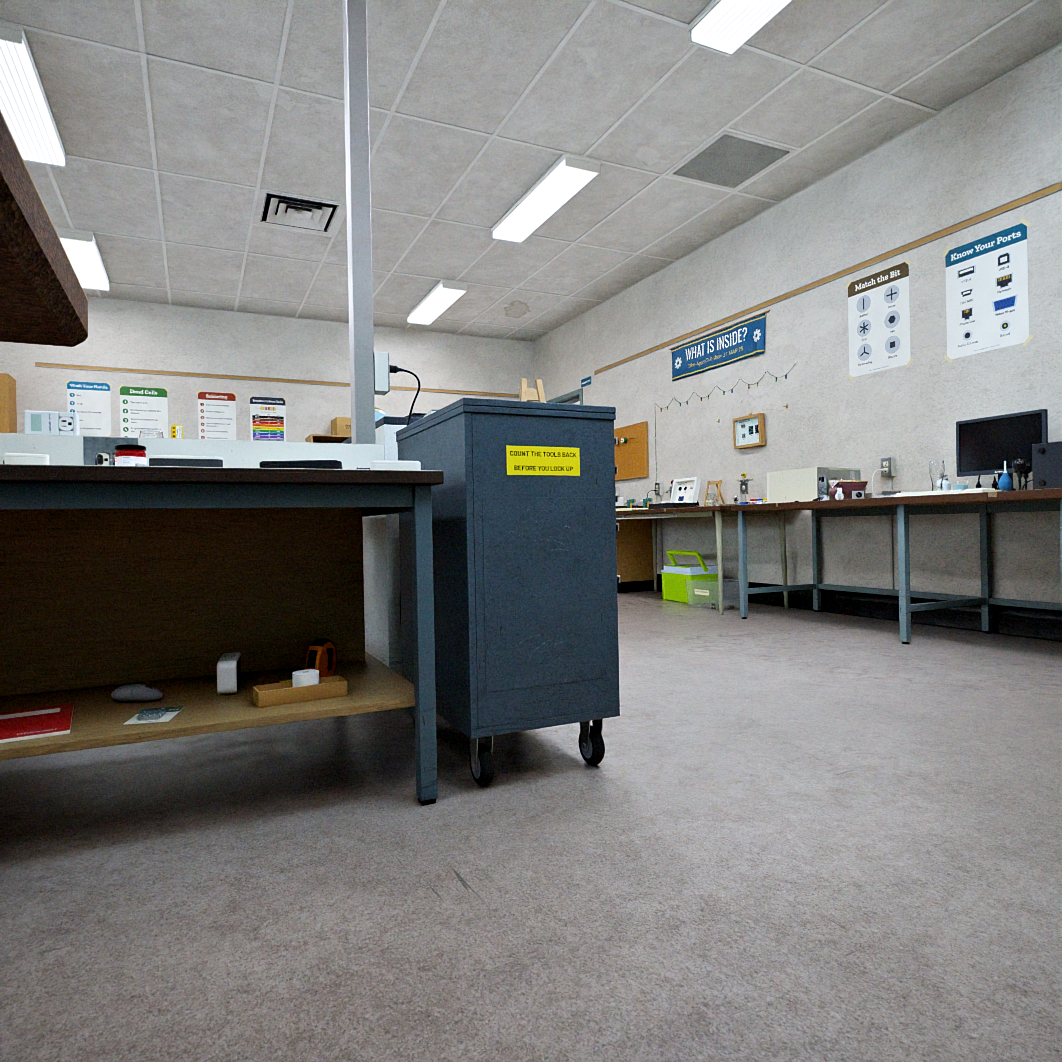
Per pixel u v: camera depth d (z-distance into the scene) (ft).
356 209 6.874
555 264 20.763
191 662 6.288
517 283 22.321
